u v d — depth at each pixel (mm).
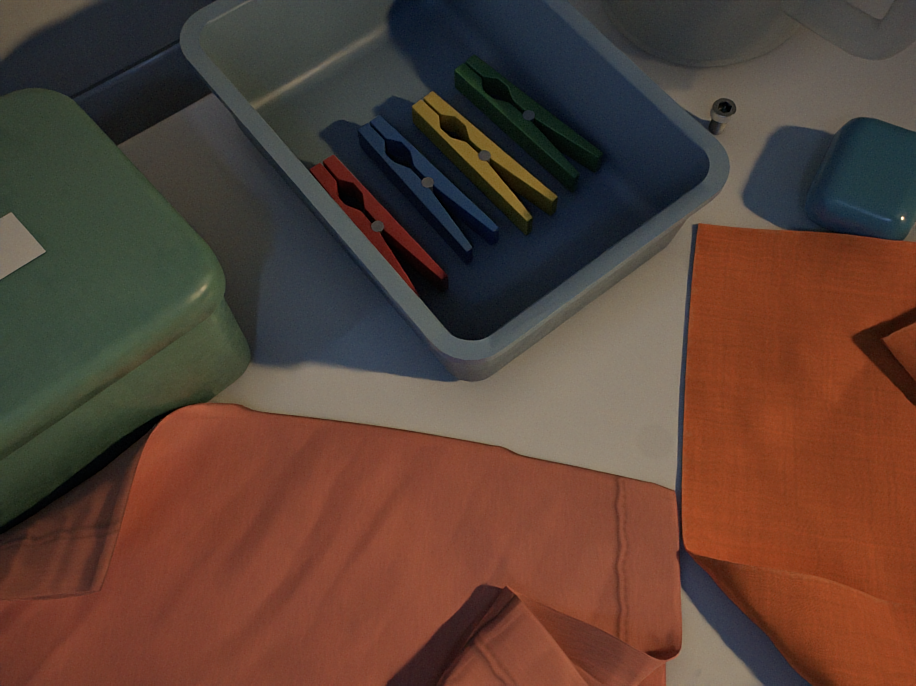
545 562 330
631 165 381
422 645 319
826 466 346
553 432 352
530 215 373
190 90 500
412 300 318
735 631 324
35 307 288
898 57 422
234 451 346
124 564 330
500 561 330
